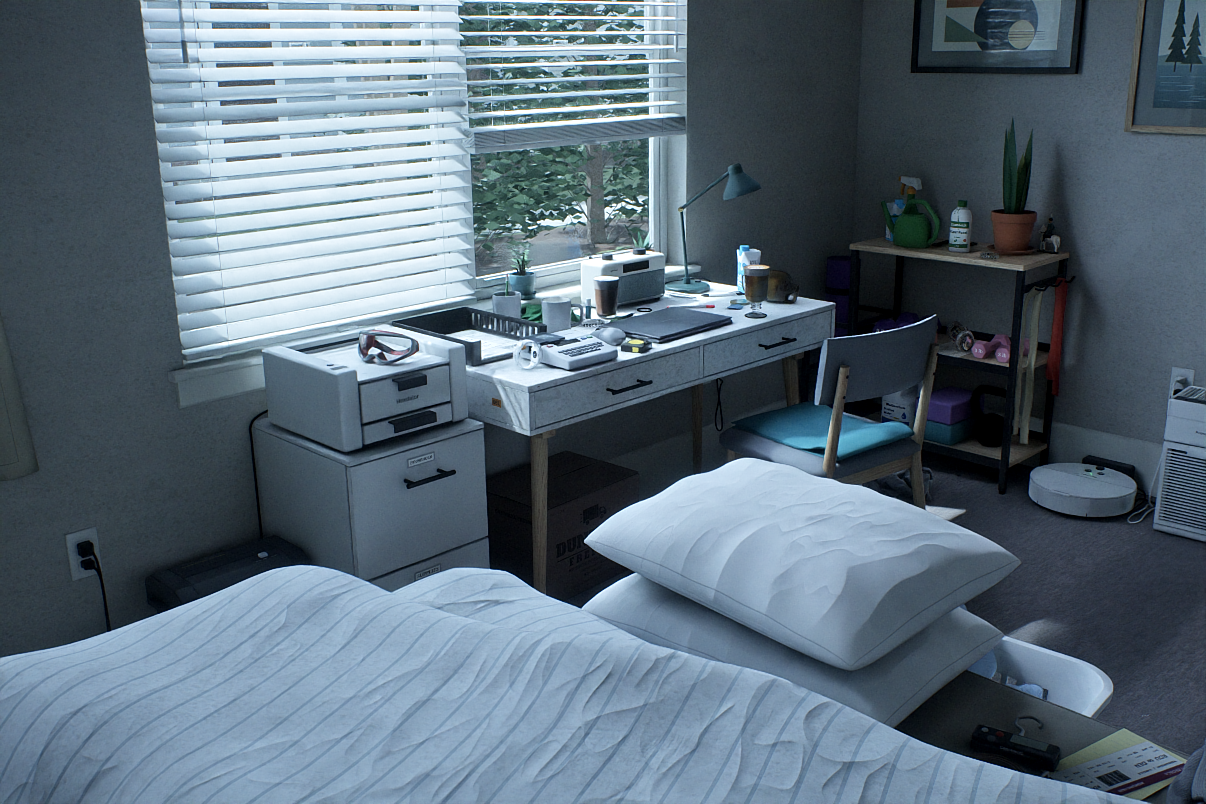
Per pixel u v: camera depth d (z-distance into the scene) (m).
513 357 2.918
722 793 1.301
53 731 1.425
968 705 1.952
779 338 3.456
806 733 1.394
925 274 4.511
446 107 3.307
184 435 2.853
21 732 1.438
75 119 2.535
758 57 4.088
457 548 2.932
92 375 2.667
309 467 2.782
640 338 3.195
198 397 2.844
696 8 3.823
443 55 3.174
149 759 1.374
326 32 2.944
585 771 1.347
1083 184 4.012
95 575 2.762
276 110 2.879
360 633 1.670
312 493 2.798
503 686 1.521
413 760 1.376
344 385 2.647
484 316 3.402
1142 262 3.928
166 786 1.317
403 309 3.265
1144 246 3.912
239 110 2.819
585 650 1.556
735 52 3.998
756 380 4.439
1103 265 4.022
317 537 2.826
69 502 2.686
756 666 1.903
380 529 2.748
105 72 2.560
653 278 3.652
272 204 2.912
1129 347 4.017
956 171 4.332
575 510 3.311
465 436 2.876
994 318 4.347
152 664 1.580
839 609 1.754
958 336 4.191
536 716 1.450
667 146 3.972
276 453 2.884
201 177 2.762
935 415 4.261
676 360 3.147
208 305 2.840
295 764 1.369
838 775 1.324
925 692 1.866
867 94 4.526
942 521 1.992
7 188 2.466
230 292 2.900
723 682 1.488
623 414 3.951
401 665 1.586
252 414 2.971
